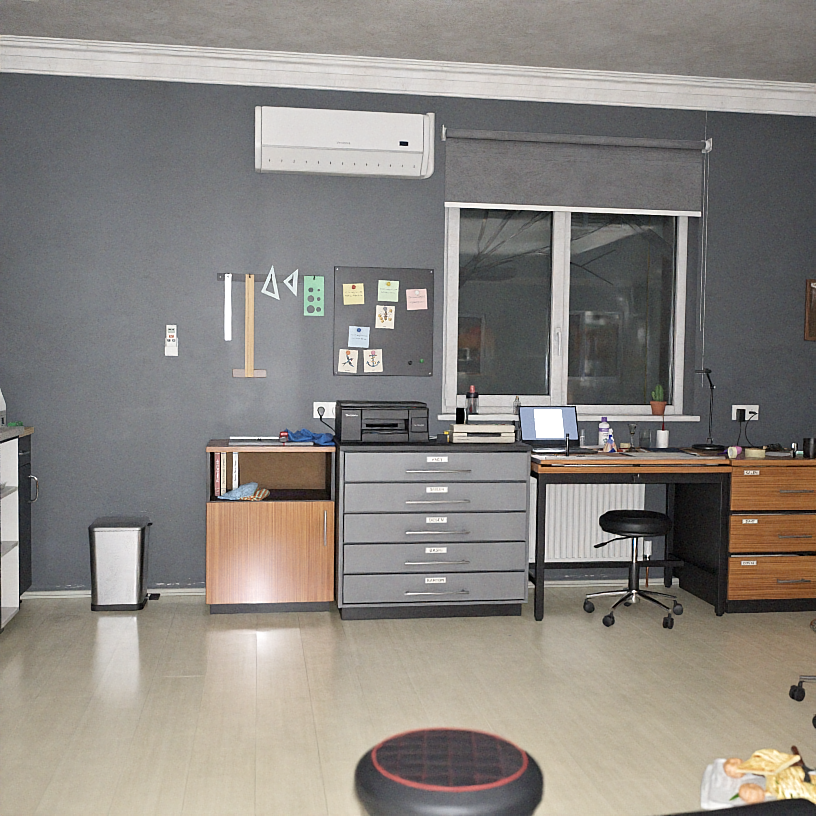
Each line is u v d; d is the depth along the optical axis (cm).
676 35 454.4
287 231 503.5
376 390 514.6
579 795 276.2
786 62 492.5
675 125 531.2
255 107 480.3
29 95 481.6
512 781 168.4
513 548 463.8
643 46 470.7
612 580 537.9
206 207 496.9
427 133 491.5
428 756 176.6
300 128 482.1
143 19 442.5
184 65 487.4
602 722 332.8
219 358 501.8
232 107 496.2
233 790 276.4
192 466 502.6
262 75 494.6
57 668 382.7
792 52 476.7
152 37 467.2
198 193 495.9
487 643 424.7
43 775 284.7
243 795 273.3
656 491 540.6
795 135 541.8
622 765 297.3
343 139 485.5
